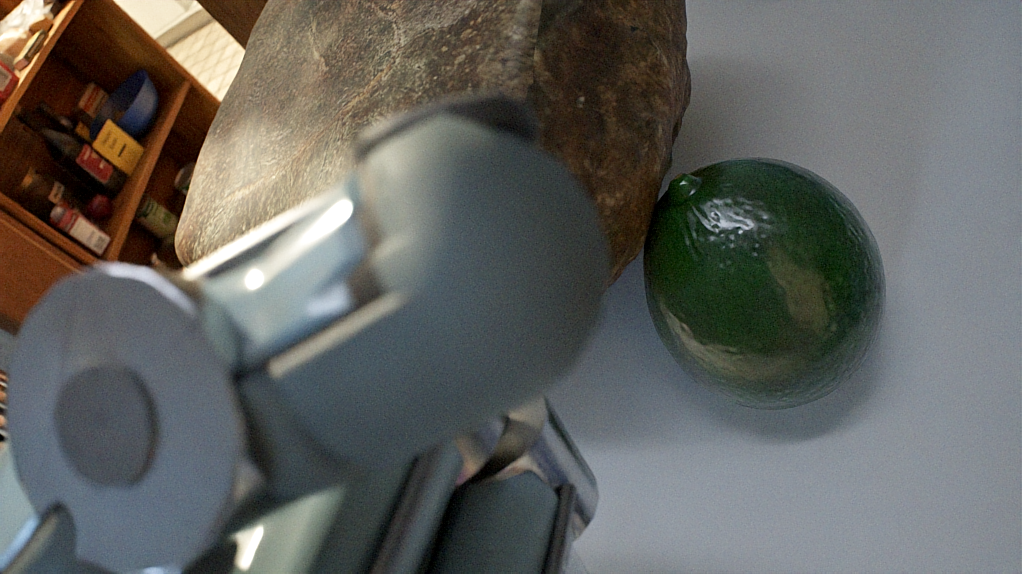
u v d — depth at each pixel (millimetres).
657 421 185
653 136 140
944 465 144
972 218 168
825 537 150
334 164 153
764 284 133
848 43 216
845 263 134
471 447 76
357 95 157
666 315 150
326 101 168
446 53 140
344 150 152
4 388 471
